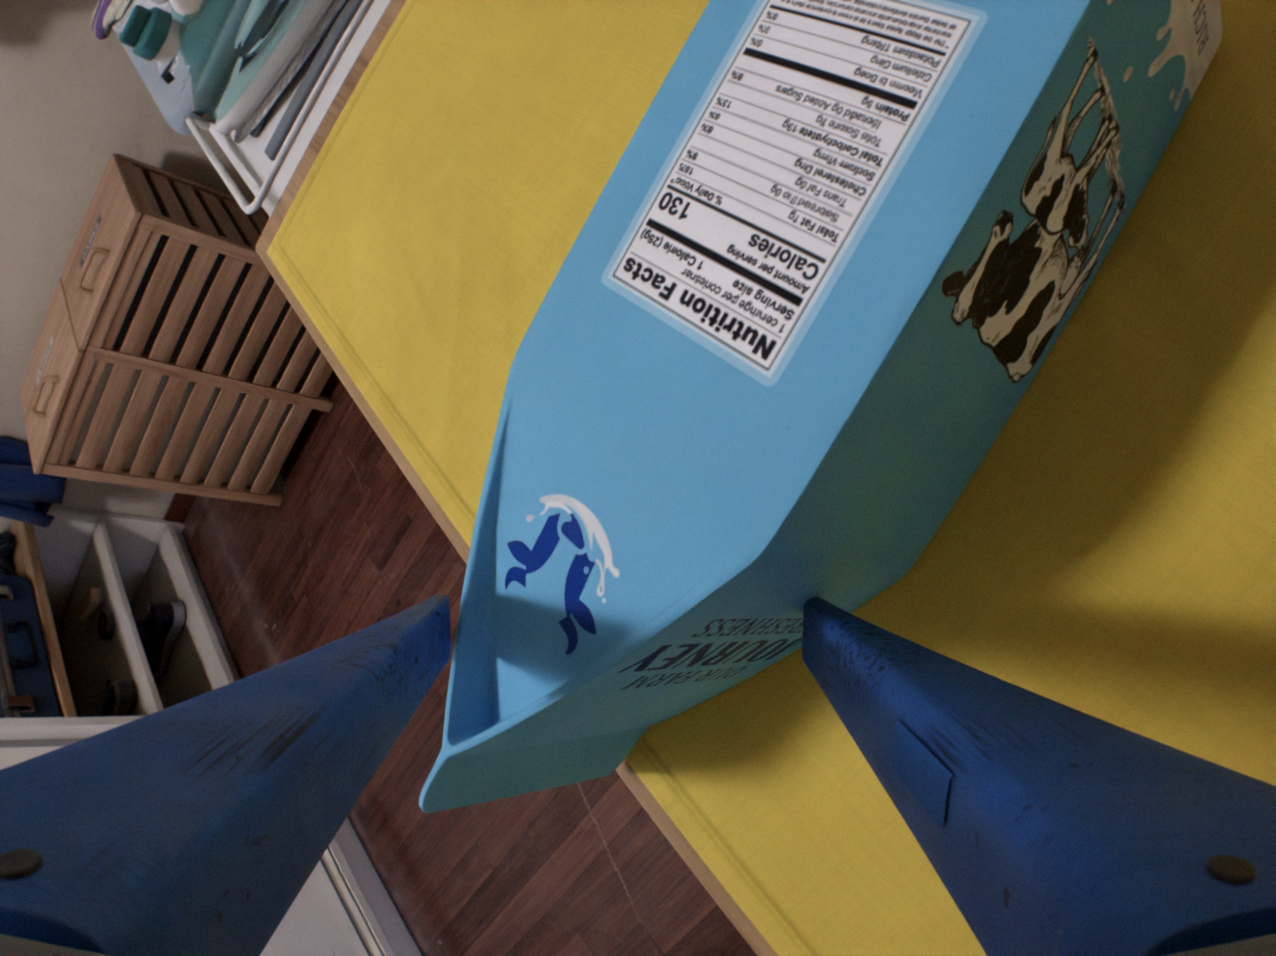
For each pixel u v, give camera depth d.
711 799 0.235
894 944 0.197
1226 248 0.173
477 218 0.336
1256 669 0.159
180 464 1.841
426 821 1.595
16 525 2.007
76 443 1.640
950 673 0.126
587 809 1.366
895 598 0.212
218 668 2.055
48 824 0.069
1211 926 0.055
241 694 0.112
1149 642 0.174
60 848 0.065
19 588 1.797
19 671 1.616
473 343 0.325
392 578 1.755
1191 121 0.180
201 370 1.718
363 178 0.395
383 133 0.391
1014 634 0.193
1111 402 0.186
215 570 2.248
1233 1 0.174
